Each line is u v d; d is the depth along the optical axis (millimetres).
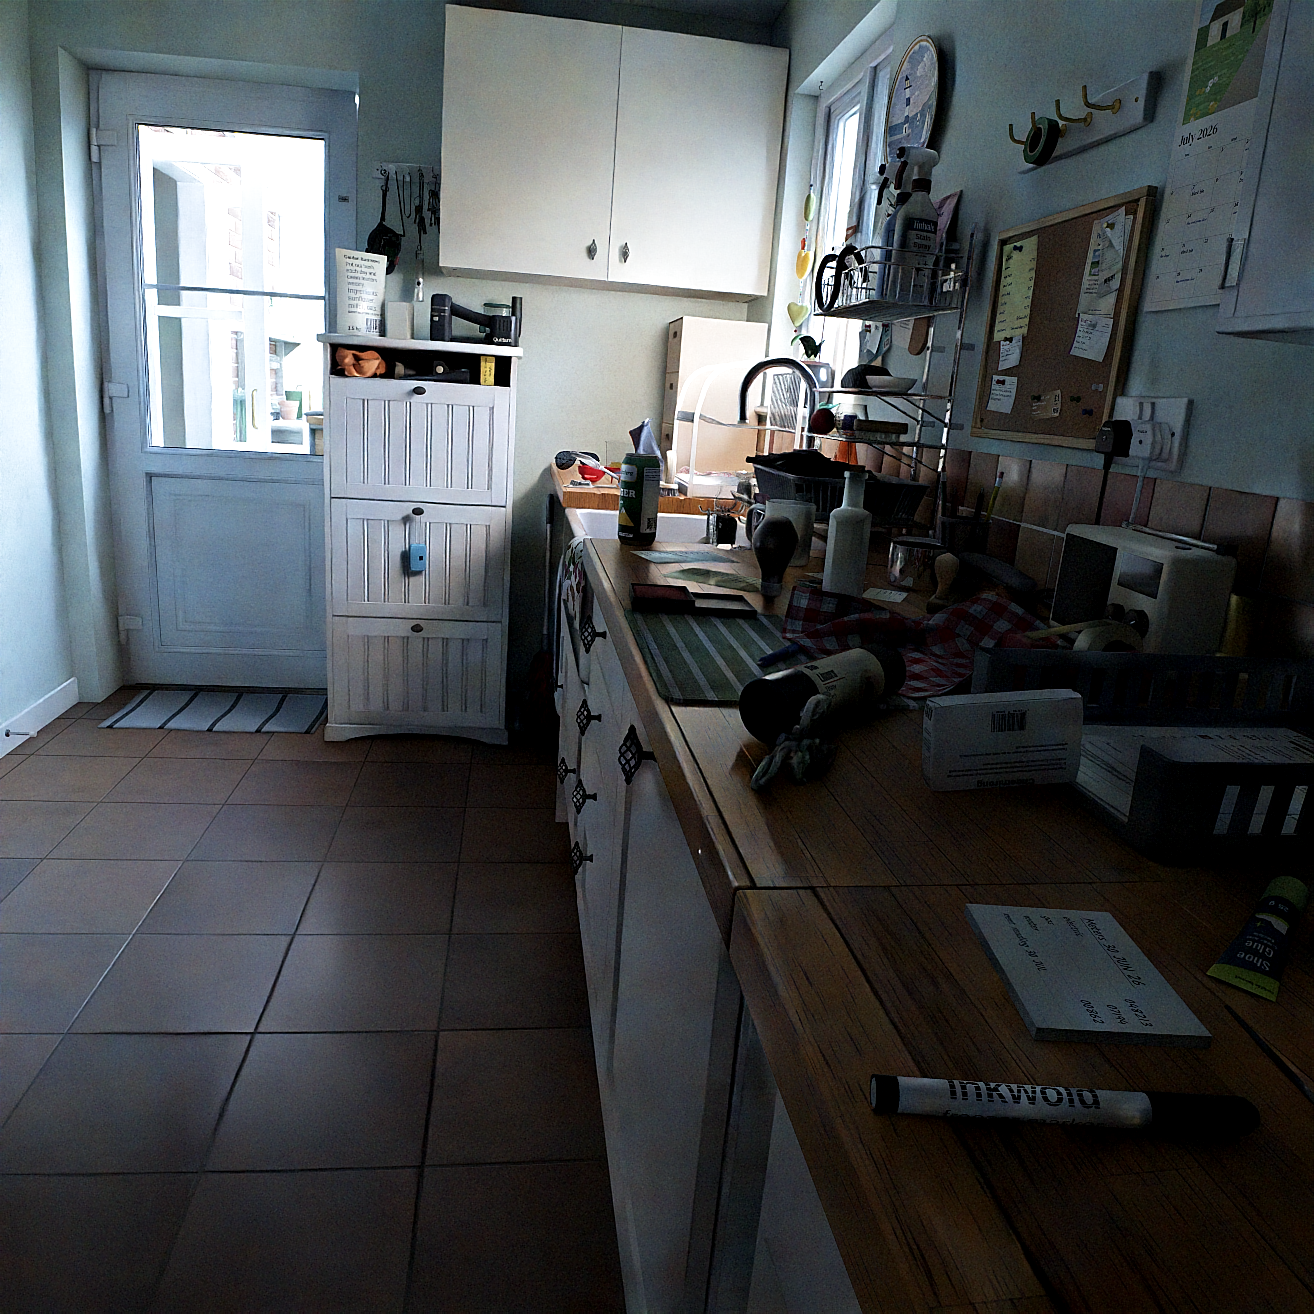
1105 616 1013
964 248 1658
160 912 2064
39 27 2738
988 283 1569
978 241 1607
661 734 738
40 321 2934
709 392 2967
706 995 658
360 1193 1385
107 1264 1228
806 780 631
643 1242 944
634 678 907
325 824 2542
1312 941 473
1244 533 984
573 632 1910
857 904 482
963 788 635
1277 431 952
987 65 1582
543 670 3249
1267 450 965
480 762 3047
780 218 2869
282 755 2977
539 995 1891
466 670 3147
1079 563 1094
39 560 3003
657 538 2443
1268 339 840
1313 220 729
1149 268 1158
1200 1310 263
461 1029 1771
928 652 991
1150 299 1146
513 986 1913
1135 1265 278
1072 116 1301
